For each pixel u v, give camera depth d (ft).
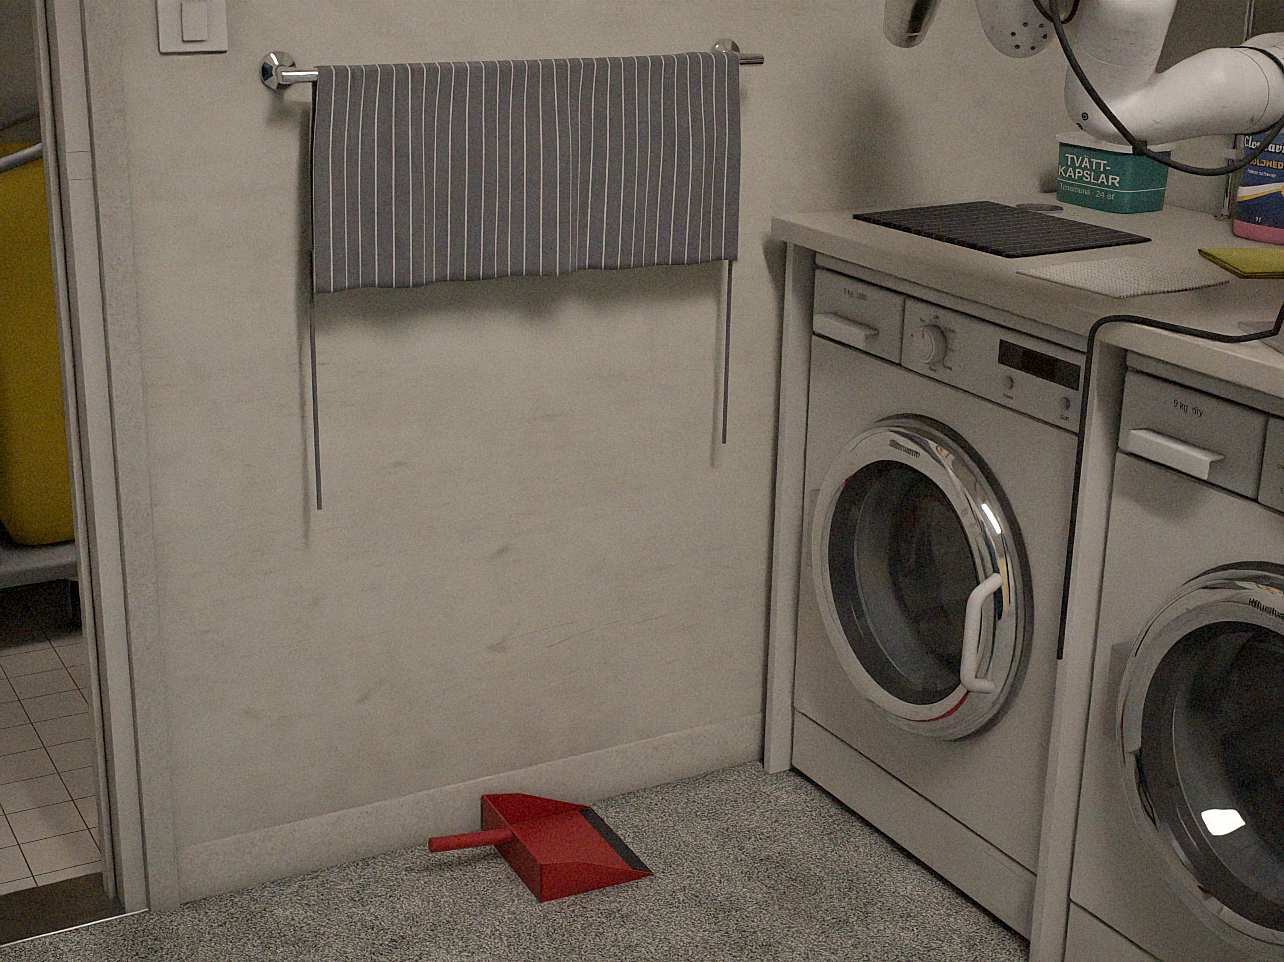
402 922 8.142
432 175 7.614
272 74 7.374
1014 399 7.563
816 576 8.802
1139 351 6.637
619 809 9.168
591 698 9.090
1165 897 7.196
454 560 8.479
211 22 7.211
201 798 8.183
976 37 9.108
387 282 7.639
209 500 7.801
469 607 8.591
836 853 8.795
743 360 8.965
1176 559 6.890
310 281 7.541
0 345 10.520
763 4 8.453
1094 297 7.048
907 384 8.214
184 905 8.241
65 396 7.561
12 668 10.640
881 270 7.941
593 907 8.292
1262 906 6.641
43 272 10.511
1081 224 8.451
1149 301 6.999
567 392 8.523
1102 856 7.491
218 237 7.497
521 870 8.488
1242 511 6.569
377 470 8.153
